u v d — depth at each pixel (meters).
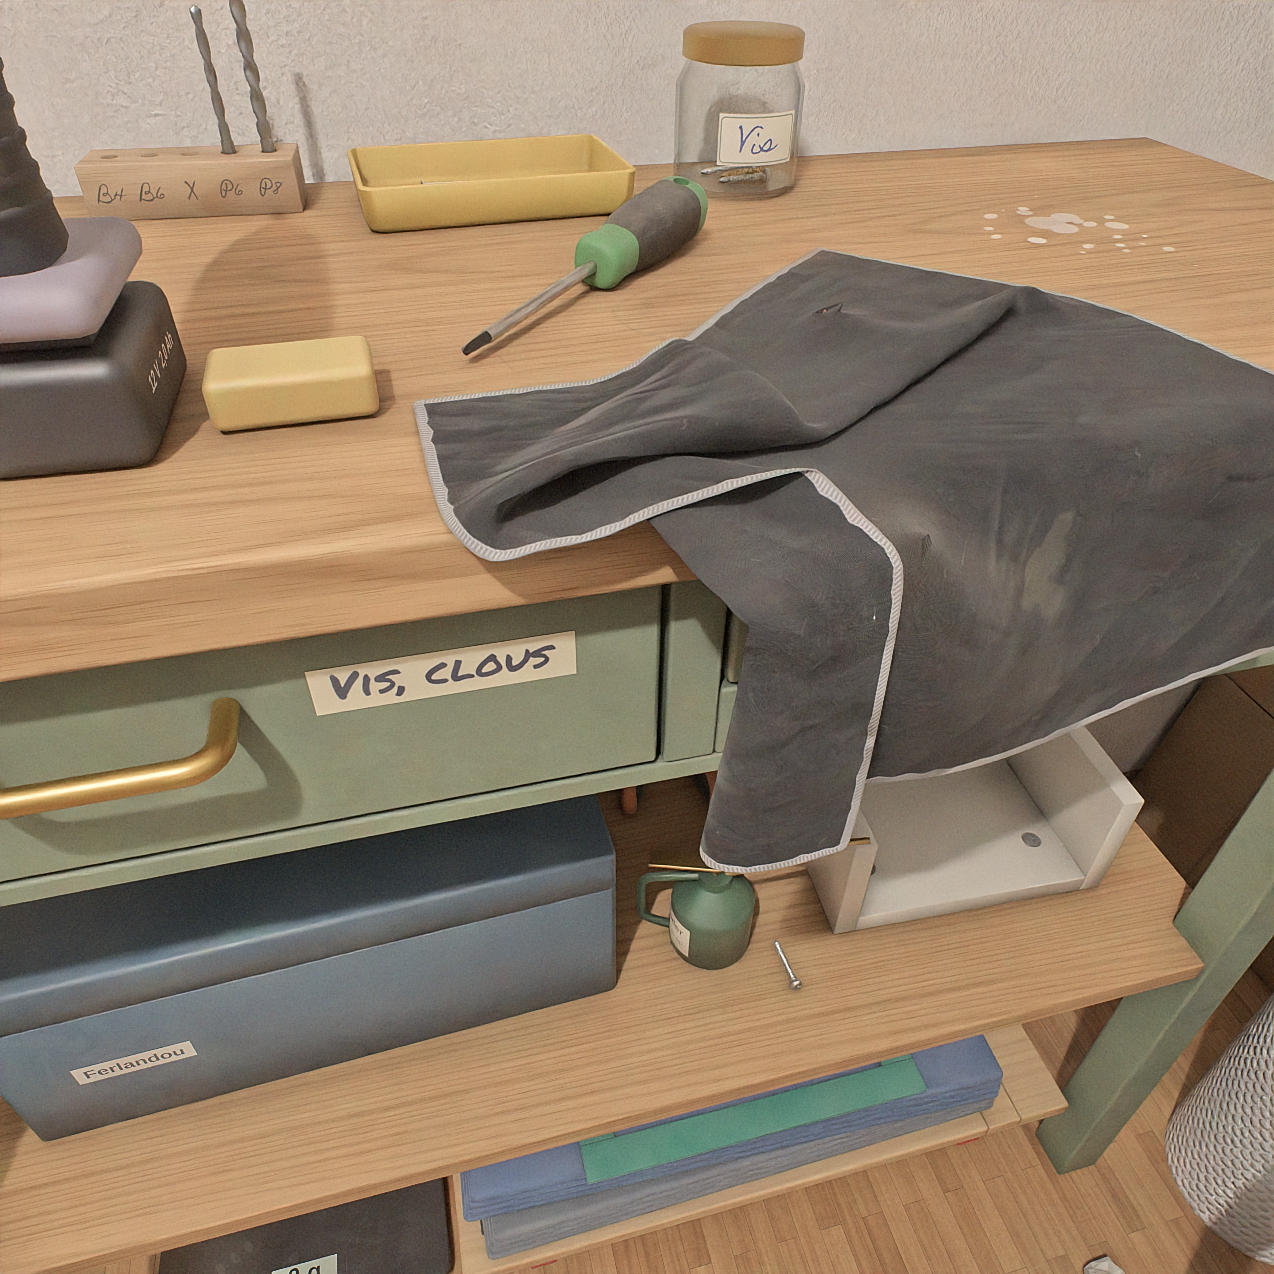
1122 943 0.749
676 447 0.307
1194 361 0.400
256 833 0.386
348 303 0.447
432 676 0.357
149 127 0.583
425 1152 0.624
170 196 0.541
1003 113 0.712
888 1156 0.892
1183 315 0.446
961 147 0.705
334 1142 0.628
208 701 0.338
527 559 0.310
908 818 0.823
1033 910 0.772
